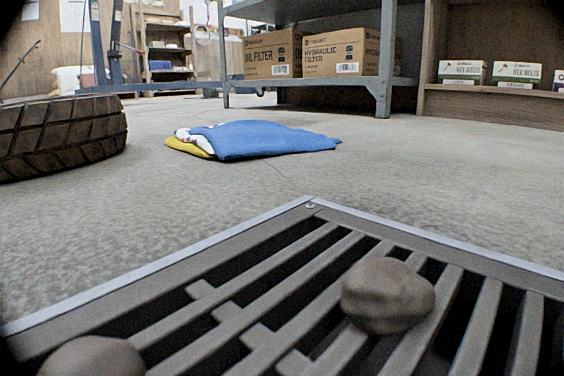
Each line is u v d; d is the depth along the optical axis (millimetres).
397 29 1239
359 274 125
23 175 345
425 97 1031
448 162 405
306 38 1137
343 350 116
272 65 1330
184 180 339
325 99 1608
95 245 197
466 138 599
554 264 163
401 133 655
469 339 117
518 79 827
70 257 181
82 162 405
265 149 434
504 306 156
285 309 152
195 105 1857
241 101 2249
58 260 177
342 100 1537
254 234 212
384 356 203
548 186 304
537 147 522
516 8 902
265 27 6416
